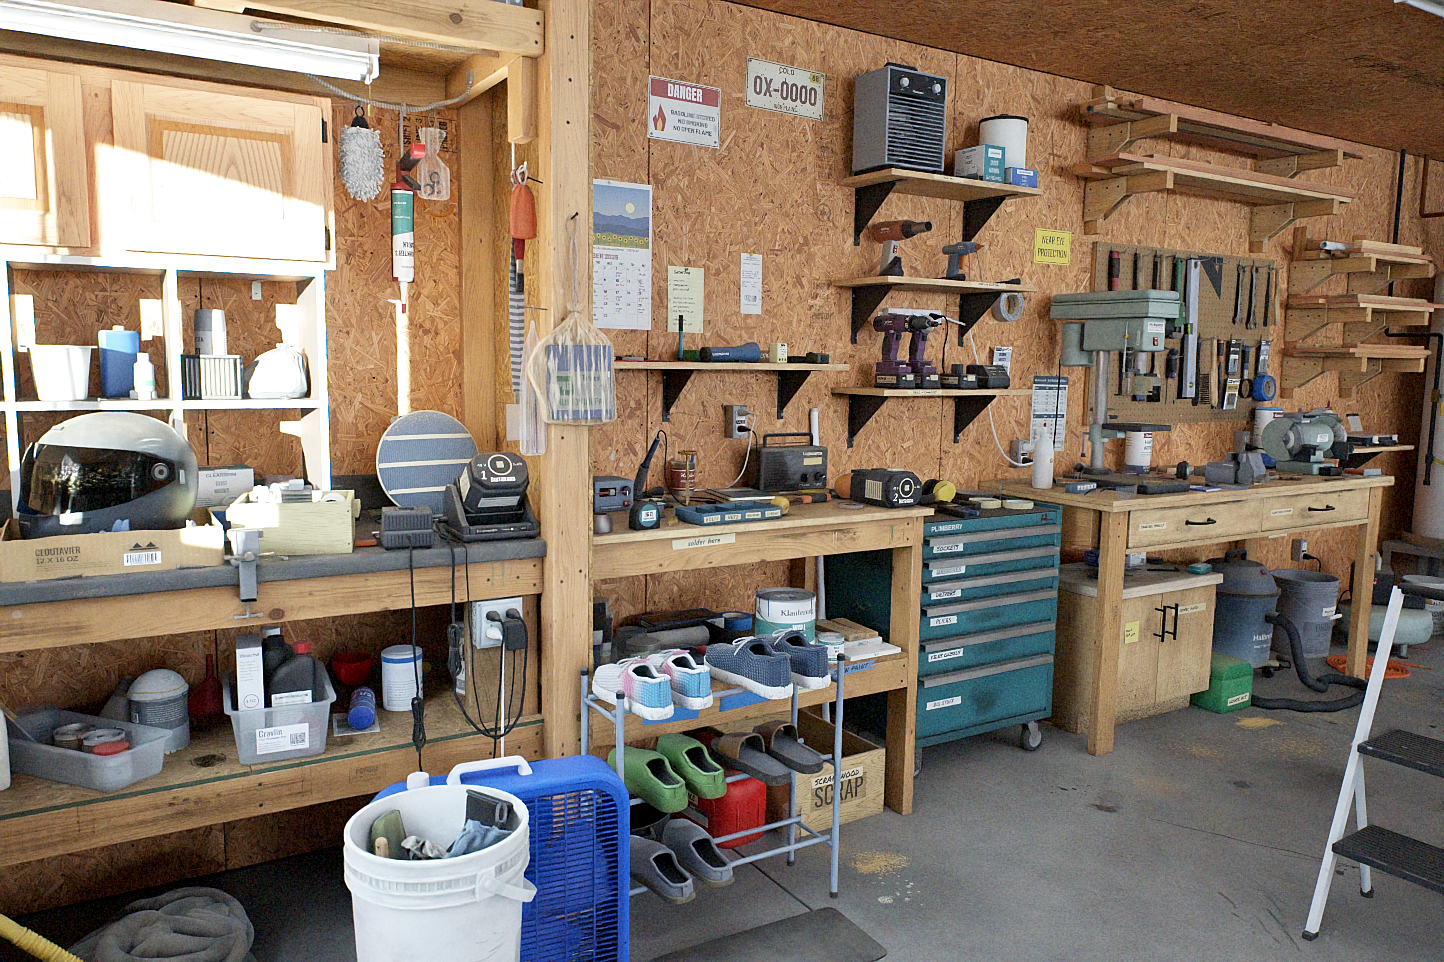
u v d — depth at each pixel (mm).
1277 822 3118
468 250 2827
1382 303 4680
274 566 2097
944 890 2686
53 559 1924
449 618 2953
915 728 3301
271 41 2198
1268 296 4785
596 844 2137
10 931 1660
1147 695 3878
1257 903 2647
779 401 3456
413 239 2557
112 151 2152
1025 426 4084
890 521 2964
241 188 2267
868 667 2982
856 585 3469
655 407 3222
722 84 3218
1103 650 3566
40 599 1894
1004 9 3234
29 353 2137
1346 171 5047
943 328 3803
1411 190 5376
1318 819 3143
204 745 2265
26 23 1986
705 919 2530
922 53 3612
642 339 3172
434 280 2826
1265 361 4791
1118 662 3766
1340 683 4461
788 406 3483
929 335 3772
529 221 2339
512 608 2375
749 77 3263
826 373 3550
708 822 2910
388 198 2740
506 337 2816
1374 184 5189
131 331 2371
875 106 3313
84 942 2083
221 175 2244
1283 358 4931
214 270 2257
